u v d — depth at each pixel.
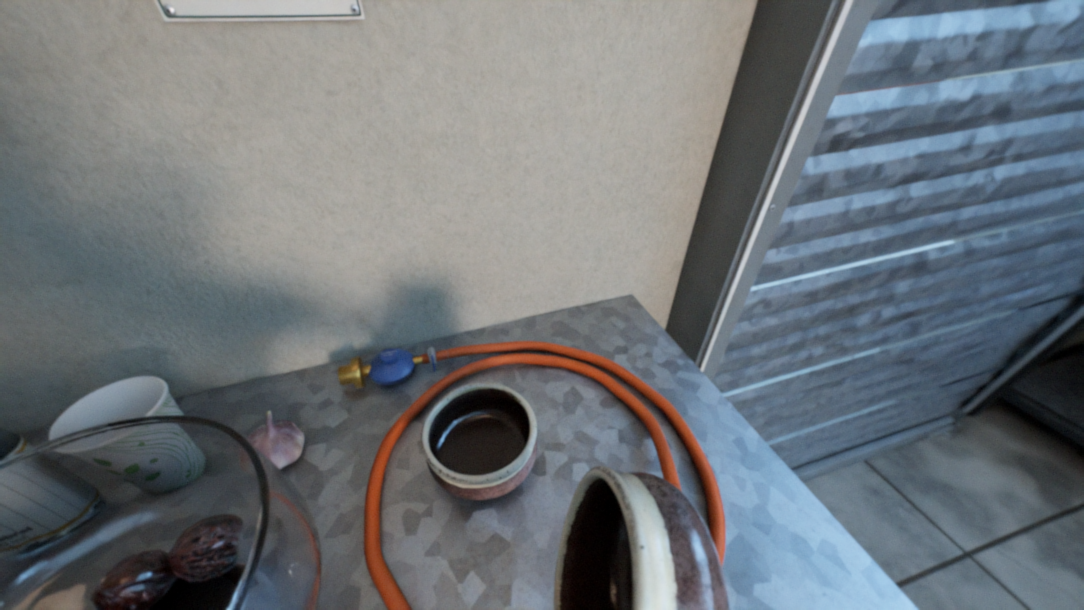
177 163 0.379
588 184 0.528
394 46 0.376
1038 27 0.553
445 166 0.456
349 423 0.487
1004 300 1.038
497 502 0.409
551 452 0.451
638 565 0.179
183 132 0.367
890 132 0.573
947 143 0.627
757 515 0.396
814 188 0.592
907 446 1.452
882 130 0.564
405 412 0.481
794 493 0.413
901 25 0.491
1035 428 1.509
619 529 0.280
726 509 0.401
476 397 0.461
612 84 0.460
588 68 0.441
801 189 0.585
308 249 0.464
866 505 1.294
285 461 0.430
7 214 0.366
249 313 0.489
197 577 0.306
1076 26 0.574
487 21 0.387
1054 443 1.463
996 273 0.925
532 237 0.551
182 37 0.331
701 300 0.652
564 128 0.473
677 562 0.185
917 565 1.167
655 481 0.226
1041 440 1.472
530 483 0.424
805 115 0.455
